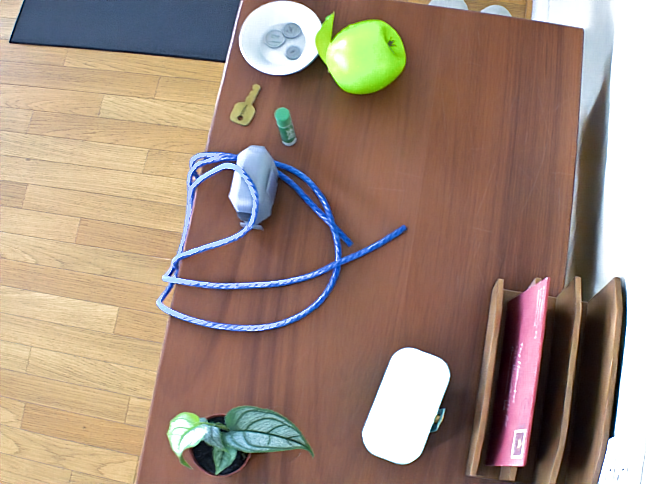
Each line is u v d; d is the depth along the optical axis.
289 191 0.921
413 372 0.788
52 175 1.823
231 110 0.952
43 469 1.654
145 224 1.776
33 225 1.796
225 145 0.941
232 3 1.895
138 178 1.804
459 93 0.936
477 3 1.855
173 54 1.874
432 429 0.810
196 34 1.881
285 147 0.935
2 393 1.703
